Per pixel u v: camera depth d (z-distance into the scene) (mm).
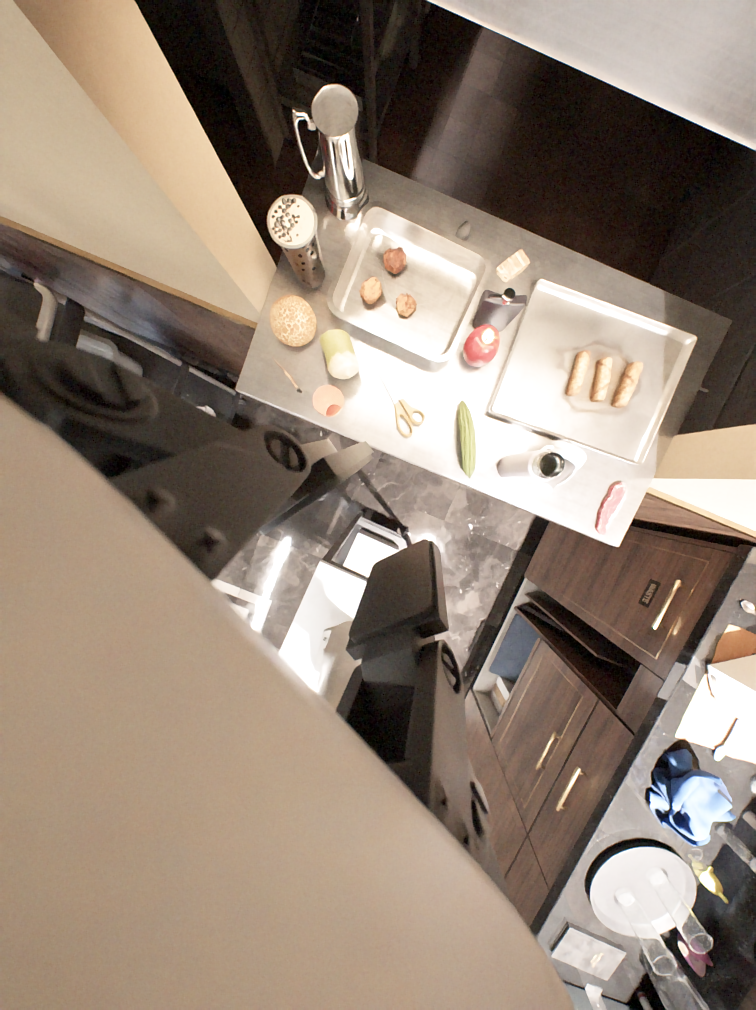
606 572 1019
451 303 532
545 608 1331
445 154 1385
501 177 1392
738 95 97
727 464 451
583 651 1218
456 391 550
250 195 1413
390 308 534
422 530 1570
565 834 812
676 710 693
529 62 1343
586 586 1079
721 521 626
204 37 1132
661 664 750
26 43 210
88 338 899
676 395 546
